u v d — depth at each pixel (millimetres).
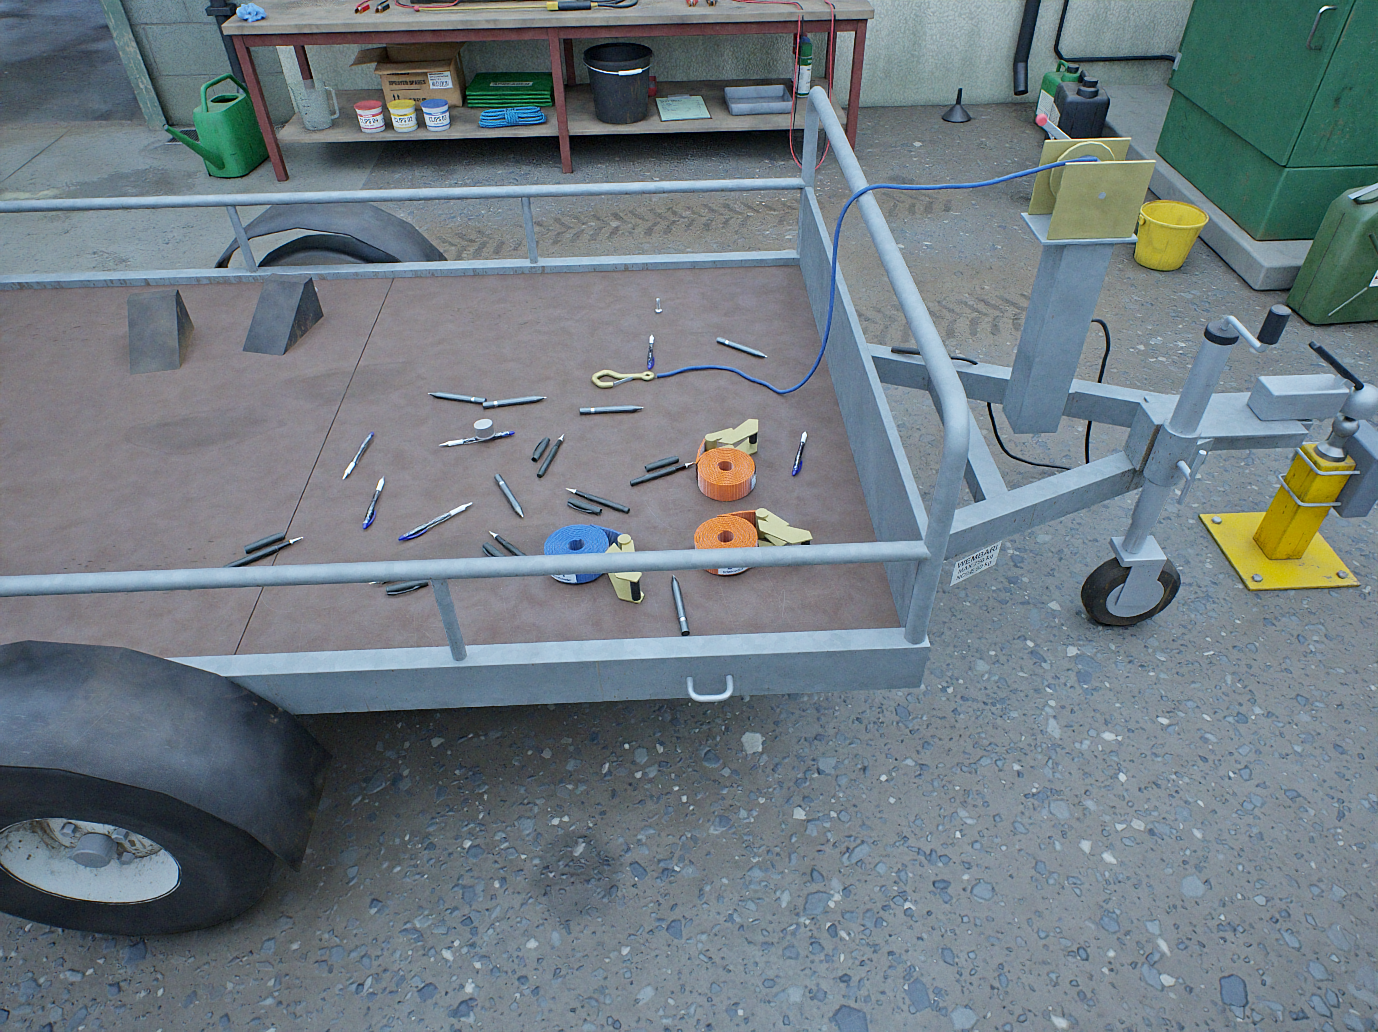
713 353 2024
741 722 1861
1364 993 1461
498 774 1778
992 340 2944
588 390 1922
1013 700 1893
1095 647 1995
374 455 1765
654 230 3582
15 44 5670
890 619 1437
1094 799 1722
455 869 1634
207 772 1246
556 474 1715
